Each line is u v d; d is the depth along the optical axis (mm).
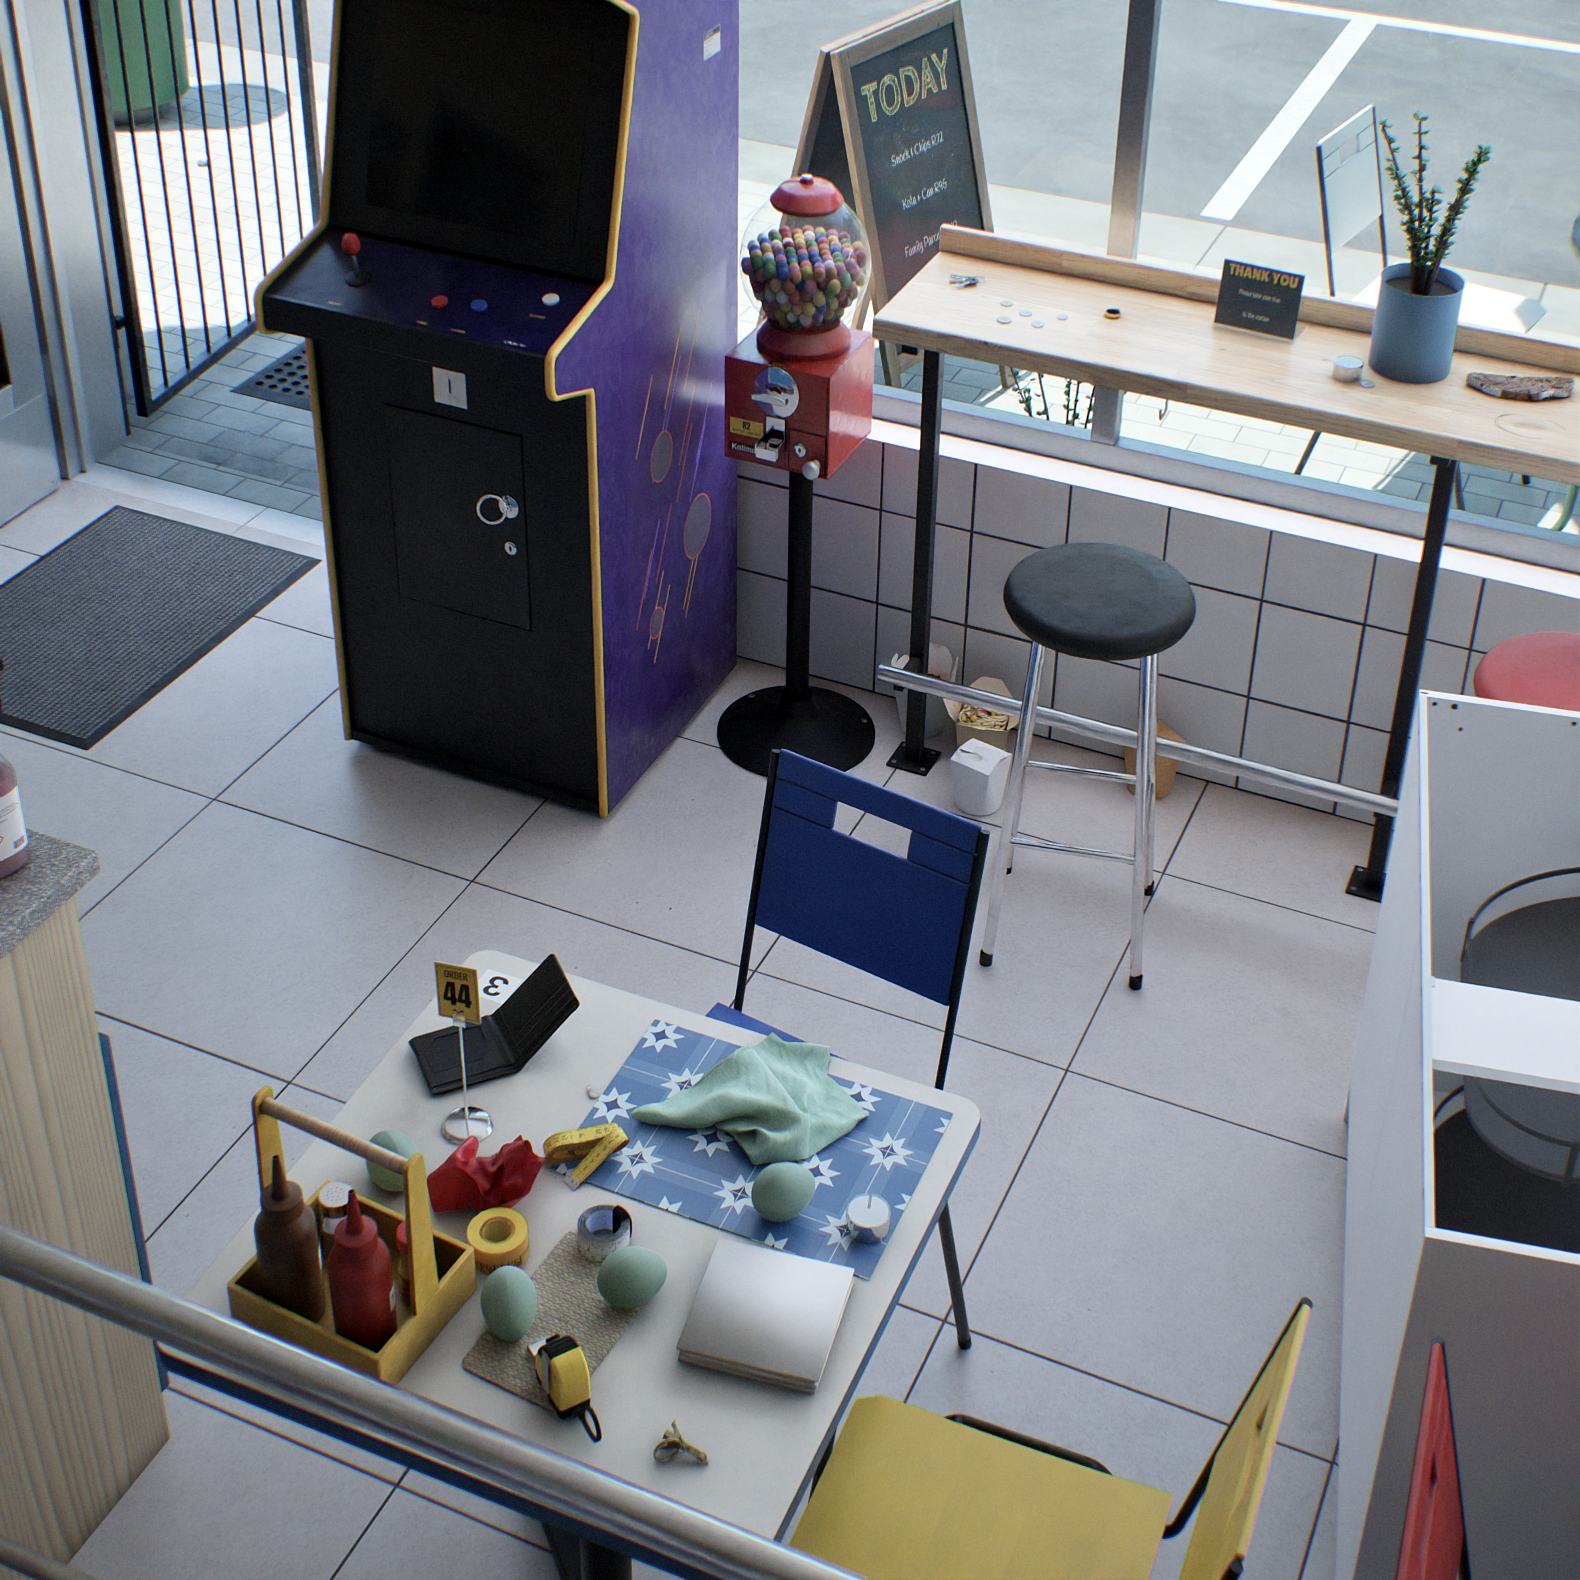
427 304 3961
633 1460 2237
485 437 4127
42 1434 2911
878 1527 2542
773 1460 2240
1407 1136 2773
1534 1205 3391
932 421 4242
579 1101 2656
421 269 4041
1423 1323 2531
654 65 3913
